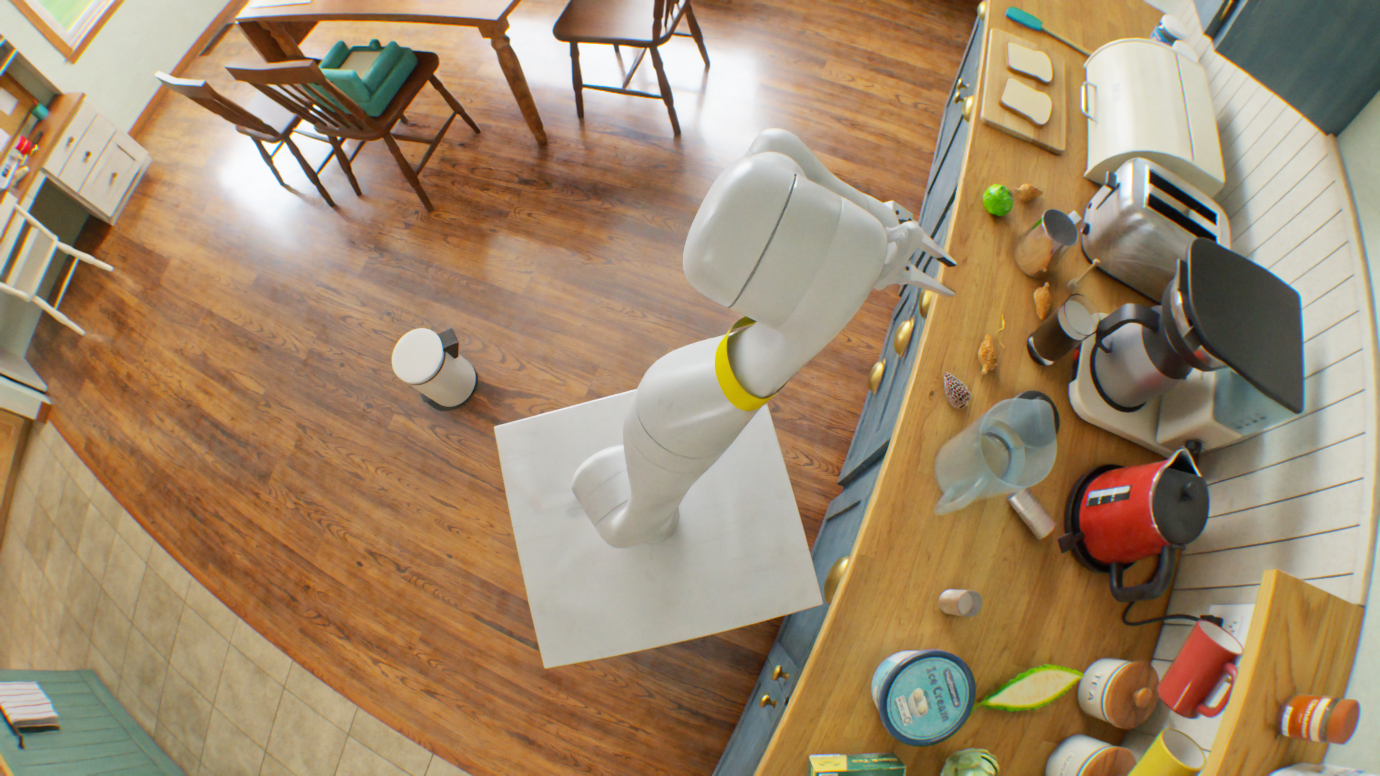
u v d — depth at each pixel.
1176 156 0.826
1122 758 0.621
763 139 0.612
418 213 2.241
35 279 1.974
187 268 2.353
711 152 2.176
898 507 0.899
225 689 1.792
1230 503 0.707
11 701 1.145
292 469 2.004
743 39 2.333
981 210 1.021
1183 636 0.706
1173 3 1.146
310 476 1.989
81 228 2.635
